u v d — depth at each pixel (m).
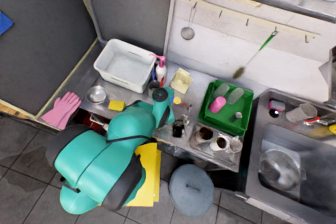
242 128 1.059
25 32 0.835
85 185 0.334
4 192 1.591
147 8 0.946
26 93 0.929
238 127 1.012
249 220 1.643
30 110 0.982
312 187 1.199
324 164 1.182
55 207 1.569
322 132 1.172
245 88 1.230
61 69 1.079
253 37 0.904
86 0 1.125
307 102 1.137
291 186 1.199
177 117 1.101
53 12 0.929
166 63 1.267
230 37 0.949
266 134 1.321
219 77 1.266
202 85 1.214
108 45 1.103
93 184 0.330
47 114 1.031
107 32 1.204
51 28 0.943
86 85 1.142
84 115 1.630
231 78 1.229
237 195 1.258
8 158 1.697
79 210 0.390
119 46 1.161
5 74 0.814
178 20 0.976
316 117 1.085
